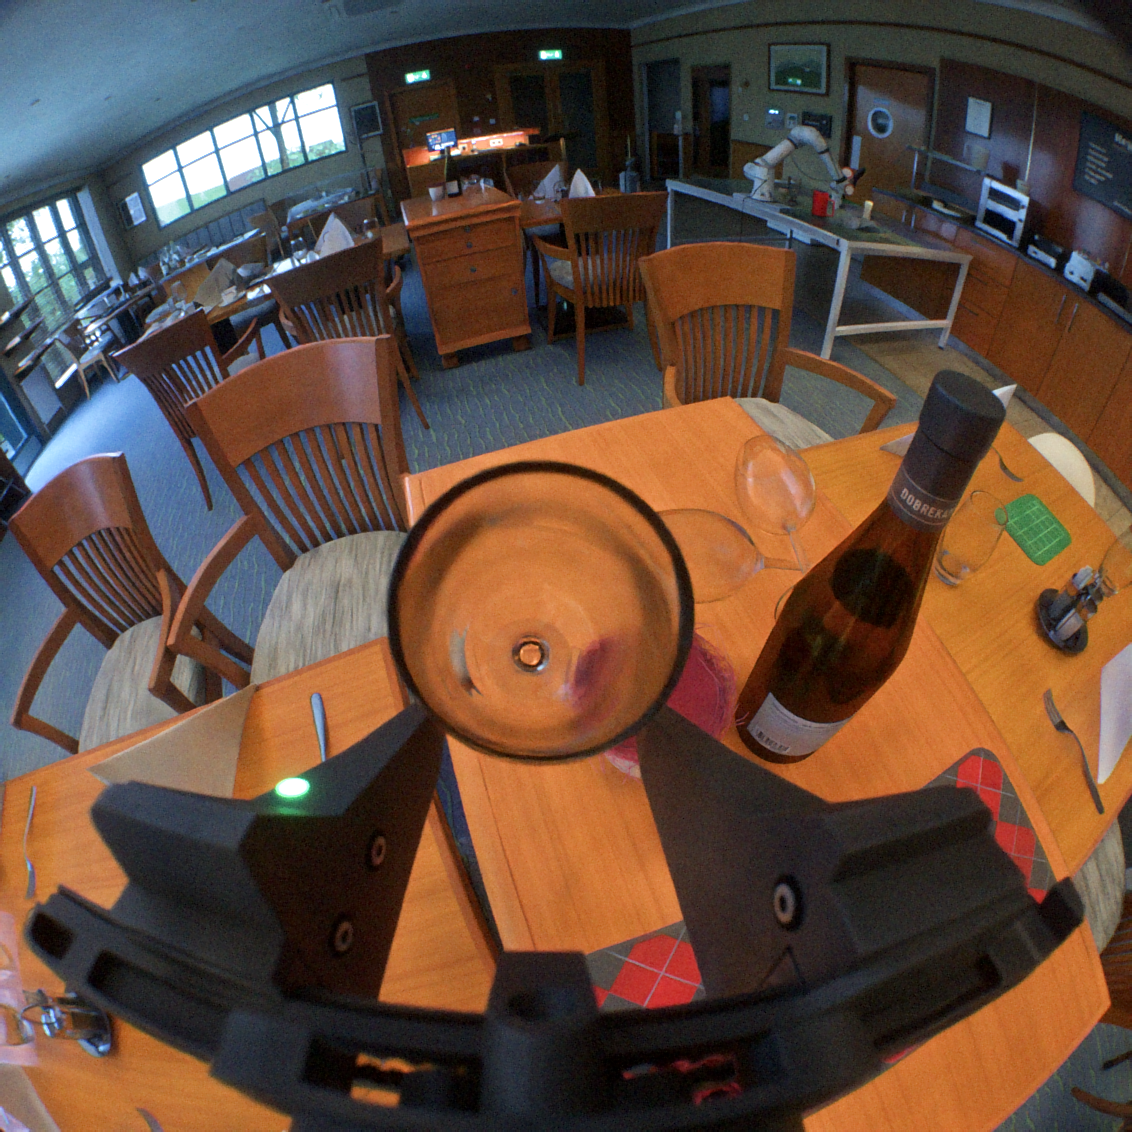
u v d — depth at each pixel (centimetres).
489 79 499.2
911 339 262.3
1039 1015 14.5
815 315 280.2
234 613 158.3
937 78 172.7
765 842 5.9
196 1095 20.0
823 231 188.8
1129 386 131.8
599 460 59.2
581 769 36.5
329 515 106.8
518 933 29.0
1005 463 72.1
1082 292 138.6
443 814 47.4
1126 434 143.4
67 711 130.9
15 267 238.2
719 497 53.8
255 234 341.3
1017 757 40.0
